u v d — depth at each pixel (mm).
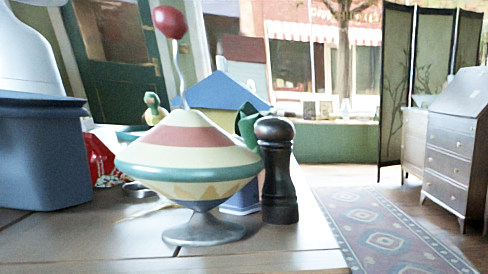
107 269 479
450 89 3581
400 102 4774
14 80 1015
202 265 496
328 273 497
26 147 612
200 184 505
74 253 518
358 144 6135
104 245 545
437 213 3737
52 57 1058
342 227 3273
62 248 531
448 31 4706
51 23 5373
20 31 998
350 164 5994
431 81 4841
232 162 516
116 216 656
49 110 619
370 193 4366
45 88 1042
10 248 525
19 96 699
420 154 4162
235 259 516
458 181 3236
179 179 491
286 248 557
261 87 3755
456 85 3530
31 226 598
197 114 534
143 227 614
